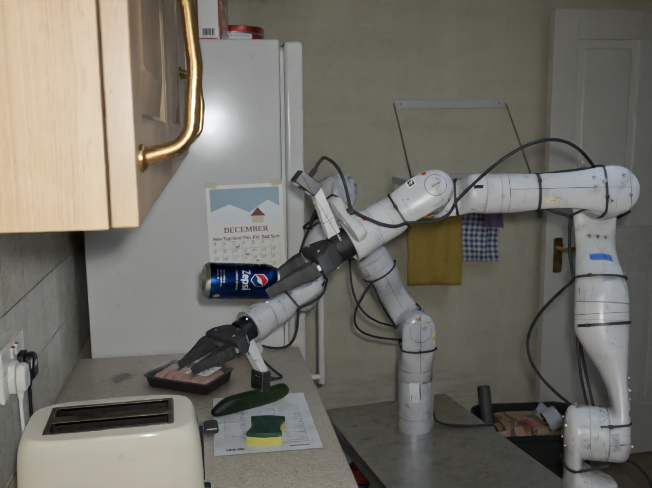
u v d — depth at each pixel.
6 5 0.451
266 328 1.504
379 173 3.091
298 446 1.400
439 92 3.076
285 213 2.007
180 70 1.368
